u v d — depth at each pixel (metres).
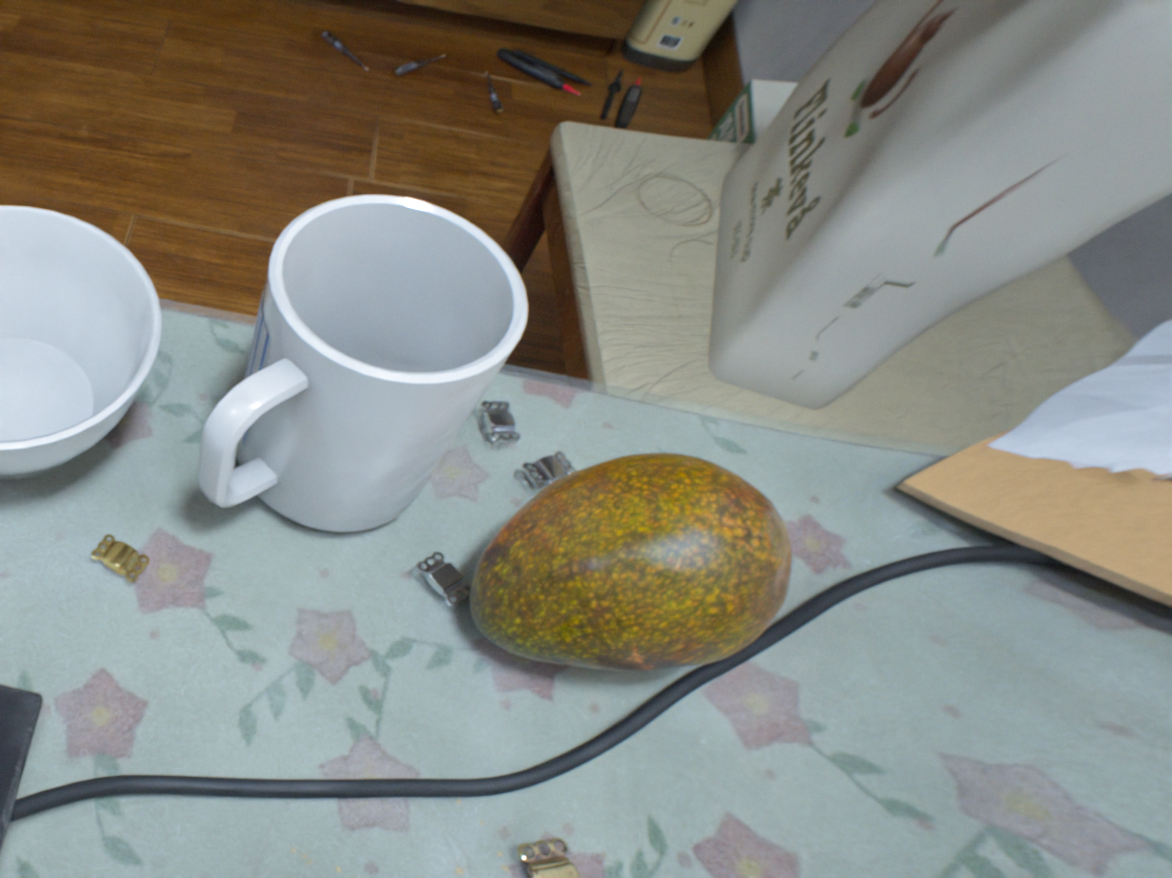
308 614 0.336
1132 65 0.574
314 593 0.340
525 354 1.400
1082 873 0.301
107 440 0.374
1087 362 0.807
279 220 1.541
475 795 0.294
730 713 0.320
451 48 1.829
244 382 0.279
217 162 1.615
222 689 0.319
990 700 0.328
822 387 0.758
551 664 0.328
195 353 0.401
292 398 0.295
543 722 0.317
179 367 0.396
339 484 0.316
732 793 0.305
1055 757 0.319
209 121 1.675
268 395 0.276
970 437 0.766
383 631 0.333
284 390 0.278
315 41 1.822
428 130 1.683
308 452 0.308
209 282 1.460
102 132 1.648
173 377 0.393
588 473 0.295
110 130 1.652
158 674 0.321
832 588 0.337
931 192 0.630
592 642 0.283
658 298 0.844
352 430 0.289
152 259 1.483
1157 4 0.562
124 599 0.336
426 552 0.351
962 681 0.331
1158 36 0.566
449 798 0.302
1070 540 0.345
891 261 0.663
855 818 0.303
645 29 1.765
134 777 0.288
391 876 0.289
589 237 0.886
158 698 0.317
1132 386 0.388
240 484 0.323
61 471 0.365
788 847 0.297
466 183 1.607
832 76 0.798
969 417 0.777
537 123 1.709
